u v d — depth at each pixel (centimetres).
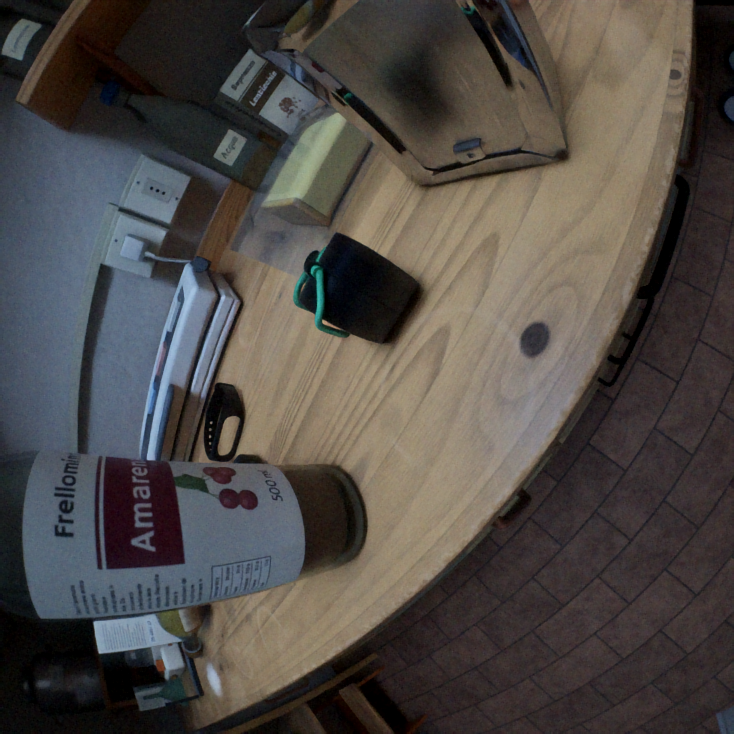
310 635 15.1
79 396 40.0
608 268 8.4
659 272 13.9
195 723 35.3
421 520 12.1
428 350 13.7
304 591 16.3
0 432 30.2
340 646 13.3
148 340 46.1
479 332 12.0
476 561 84.7
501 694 60.1
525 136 9.3
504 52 5.7
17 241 23.2
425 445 12.8
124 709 36.8
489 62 6.4
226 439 28.5
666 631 36.1
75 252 30.9
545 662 56.5
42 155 20.0
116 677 51.1
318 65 8.0
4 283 24.0
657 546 48.0
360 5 5.2
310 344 20.5
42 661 29.0
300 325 21.9
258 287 29.7
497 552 81.0
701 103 12.2
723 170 39.6
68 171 24.1
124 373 45.5
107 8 9.7
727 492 37.4
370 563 13.4
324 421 17.9
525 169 11.3
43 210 24.2
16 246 23.4
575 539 65.5
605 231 8.6
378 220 18.1
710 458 43.4
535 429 9.6
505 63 6.1
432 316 13.8
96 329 38.7
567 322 9.4
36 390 34.1
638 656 38.2
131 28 16.8
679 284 55.3
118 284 38.1
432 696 75.5
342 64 7.9
